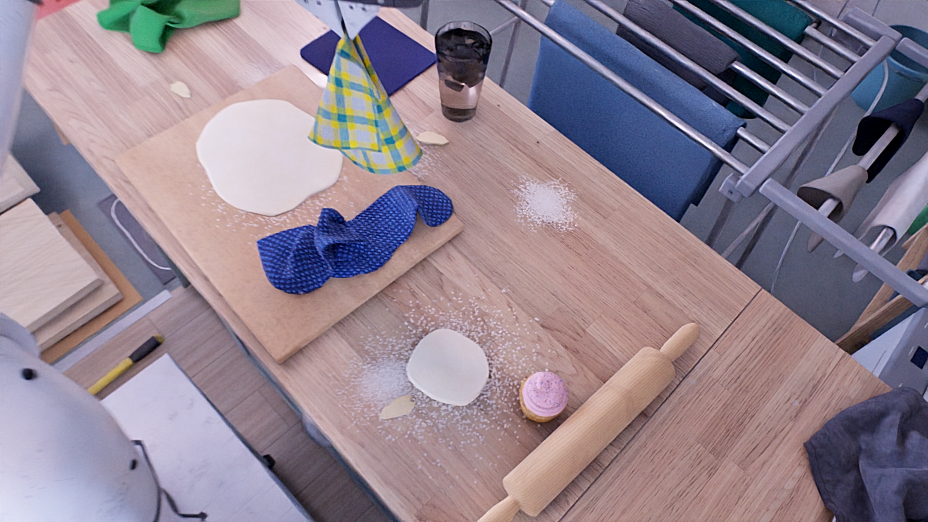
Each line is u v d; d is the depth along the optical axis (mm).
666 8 1183
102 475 337
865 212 2205
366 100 701
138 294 1845
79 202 1995
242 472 922
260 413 1701
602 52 1159
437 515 747
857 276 1052
